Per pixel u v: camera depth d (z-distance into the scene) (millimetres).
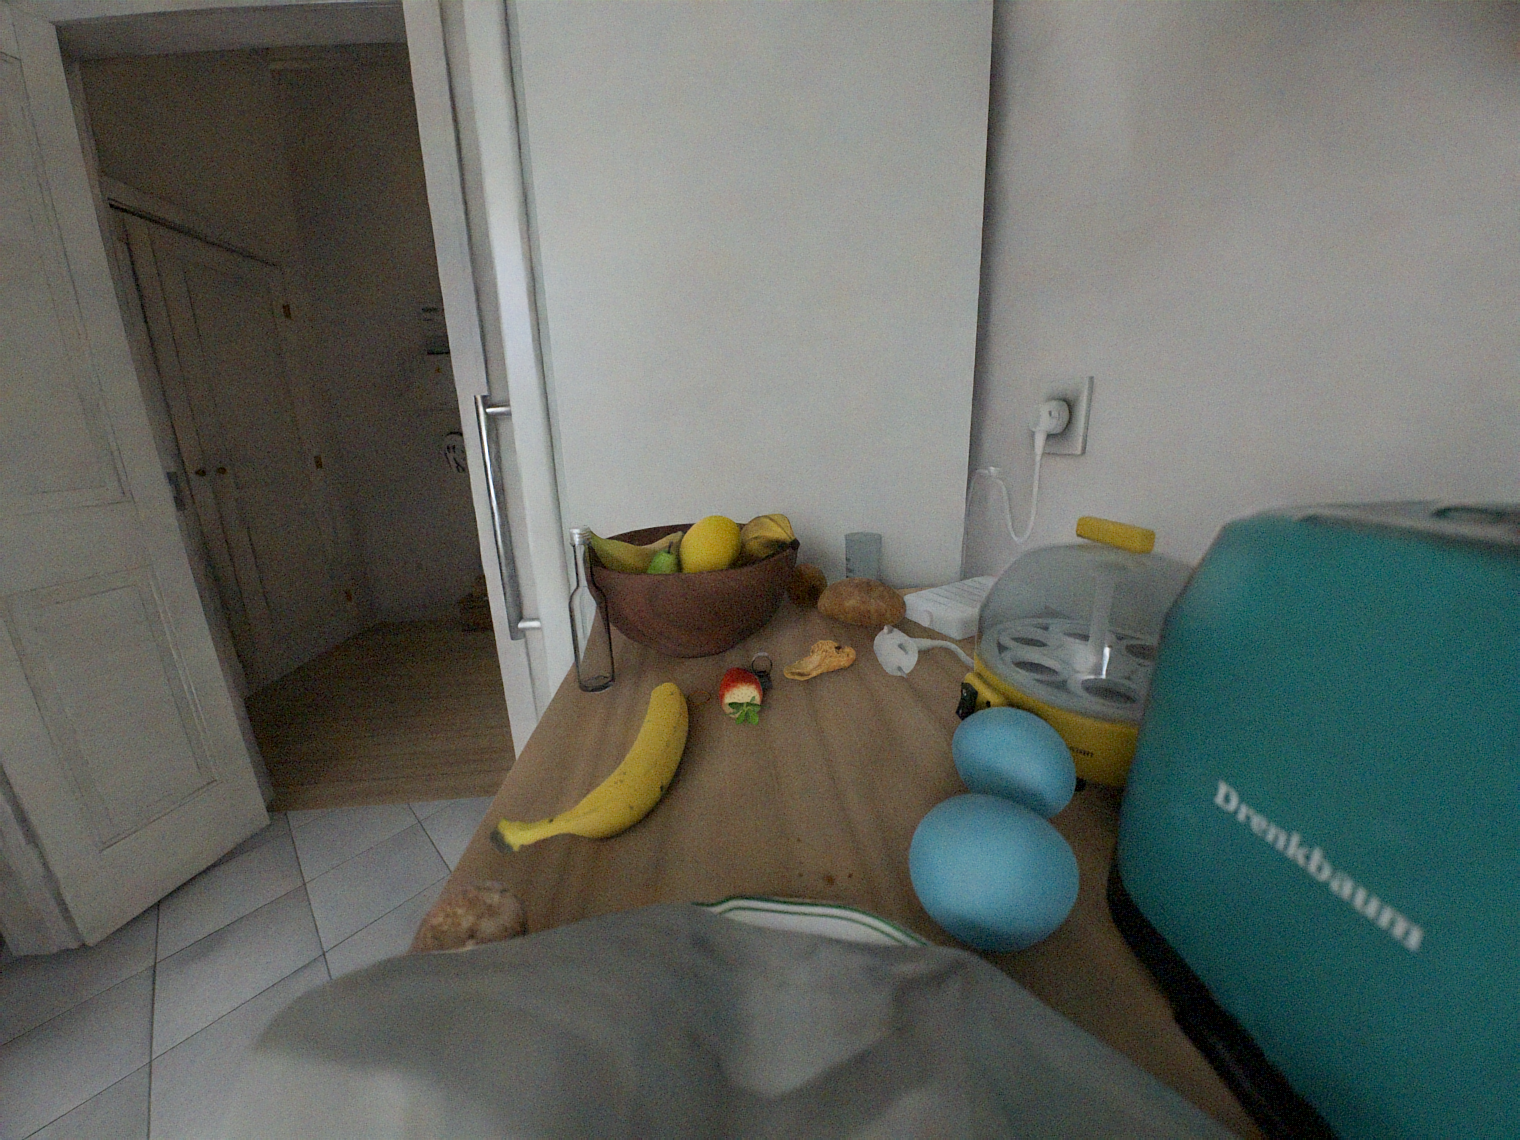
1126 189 467
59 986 1041
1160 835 181
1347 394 307
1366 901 119
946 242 636
